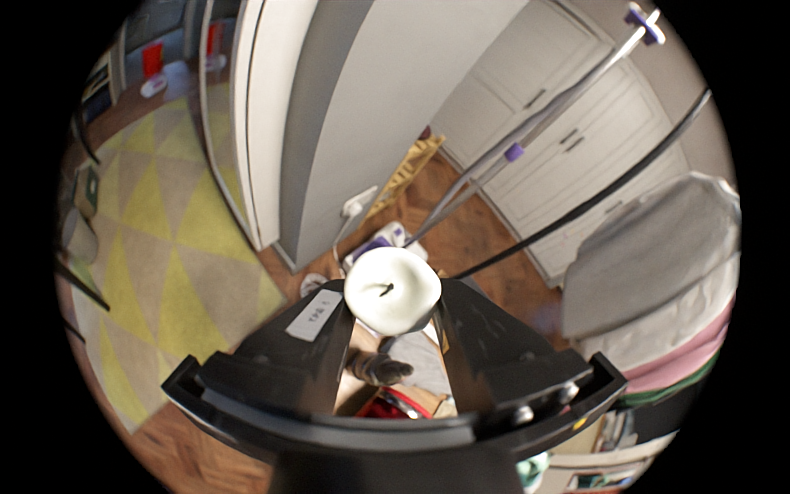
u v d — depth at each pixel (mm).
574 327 389
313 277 920
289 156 393
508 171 1636
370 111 341
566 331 405
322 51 209
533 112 1237
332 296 95
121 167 465
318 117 282
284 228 643
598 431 553
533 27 822
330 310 84
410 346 366
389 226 1018
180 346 466
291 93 290
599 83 753
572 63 814
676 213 210
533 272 1837
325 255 1003
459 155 1855
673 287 152
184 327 516
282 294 816
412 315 93
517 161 1540
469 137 1709
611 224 518
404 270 105
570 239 1509
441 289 103
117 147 435
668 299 160
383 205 1161
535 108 1210
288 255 786
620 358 211
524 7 738
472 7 203
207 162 869
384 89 308
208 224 758
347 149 401
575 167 1230
